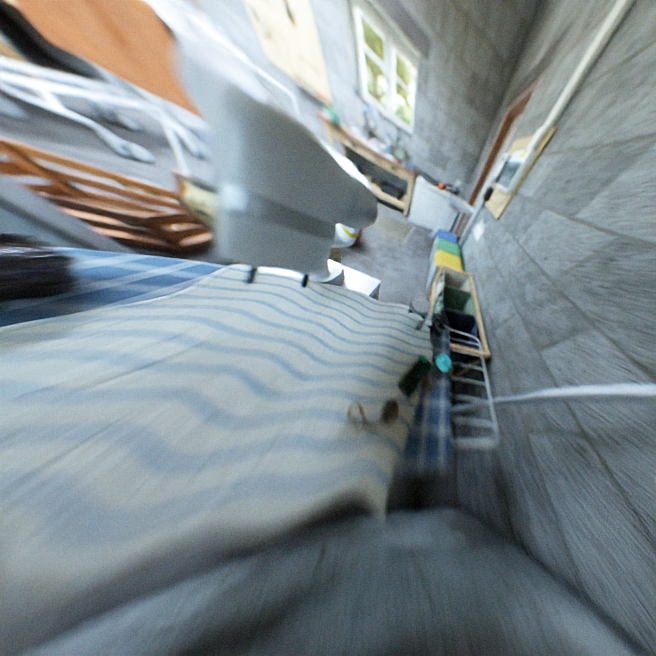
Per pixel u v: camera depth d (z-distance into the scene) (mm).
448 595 388
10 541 236
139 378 302
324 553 560
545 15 2031
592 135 774
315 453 285
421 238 3008
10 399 283
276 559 591
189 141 2005
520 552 576
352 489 277
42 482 252
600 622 434
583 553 465
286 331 380
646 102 640
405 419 346
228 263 1308
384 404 349
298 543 652
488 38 2530
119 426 276
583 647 367
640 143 594
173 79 1177
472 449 860
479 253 1559
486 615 362
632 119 652
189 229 1261
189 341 337
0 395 284
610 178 622
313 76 2791
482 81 2700
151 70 1173
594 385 470
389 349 434
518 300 824
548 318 637
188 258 1258
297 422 299
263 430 287
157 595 640
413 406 365
